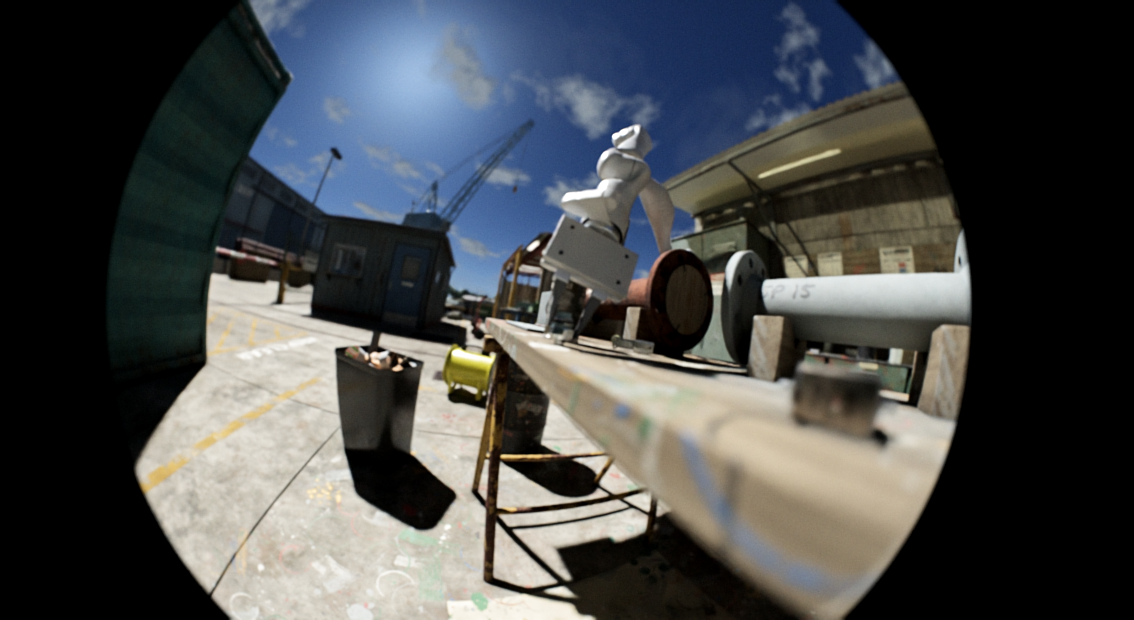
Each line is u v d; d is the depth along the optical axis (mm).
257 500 292
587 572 487
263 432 597
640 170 371
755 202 1770
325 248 4778
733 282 272
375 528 488
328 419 985
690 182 1905
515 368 1163
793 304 208
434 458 1016
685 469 68
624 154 383
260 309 2712
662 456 80
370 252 5193
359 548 381
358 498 583
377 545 425
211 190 498
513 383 1161
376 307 5299
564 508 563
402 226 5150
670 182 2002
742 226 1522
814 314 178
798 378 76
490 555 451
